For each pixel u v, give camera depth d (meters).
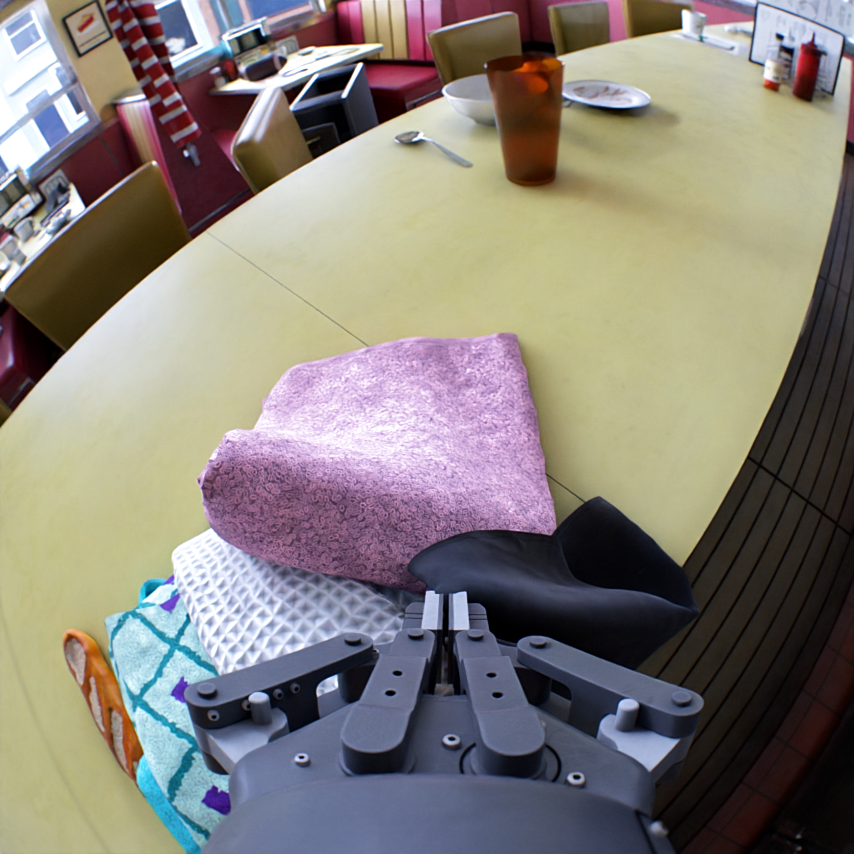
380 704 0.082
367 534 0.199
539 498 0.263
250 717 0.085
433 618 0.141
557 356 0.345
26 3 0.816
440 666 0.133
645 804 0.053
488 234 0.439
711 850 0.611
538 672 0.113
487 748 0.066
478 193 0.485
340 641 0.119
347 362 0.349
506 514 0.231
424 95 2.212
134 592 0.284
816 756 0.672
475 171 0.516
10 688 0.233
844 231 1.716
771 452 1.194
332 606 0.189
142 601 0.243
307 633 0.178
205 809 0.134
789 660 0.860
